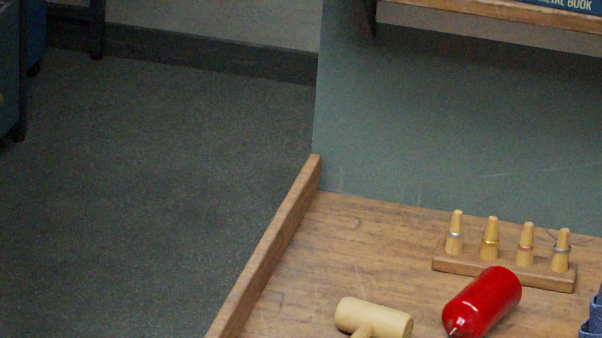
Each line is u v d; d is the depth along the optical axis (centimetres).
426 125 209.2
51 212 400.4
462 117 207.9
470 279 199.3
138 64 483.3
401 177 213.1
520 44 202.1
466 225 211.2
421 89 207.0
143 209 406.4
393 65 206.2
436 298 194.7
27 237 388.6
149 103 460.3
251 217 408.3
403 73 206.4
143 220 401.5
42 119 445.1
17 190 408.5
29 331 353.6
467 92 206.2
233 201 414.7
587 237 211.7
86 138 437.5
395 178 213.3
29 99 455.4
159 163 428.8
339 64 207.3
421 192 213.6
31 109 449.9
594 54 198.4
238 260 389.4
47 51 485.7
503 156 209.4
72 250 385.5
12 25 405.0
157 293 372.8
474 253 201.2
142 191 414.5
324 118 211.0
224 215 407.8
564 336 190.2
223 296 374.6
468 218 212.9
